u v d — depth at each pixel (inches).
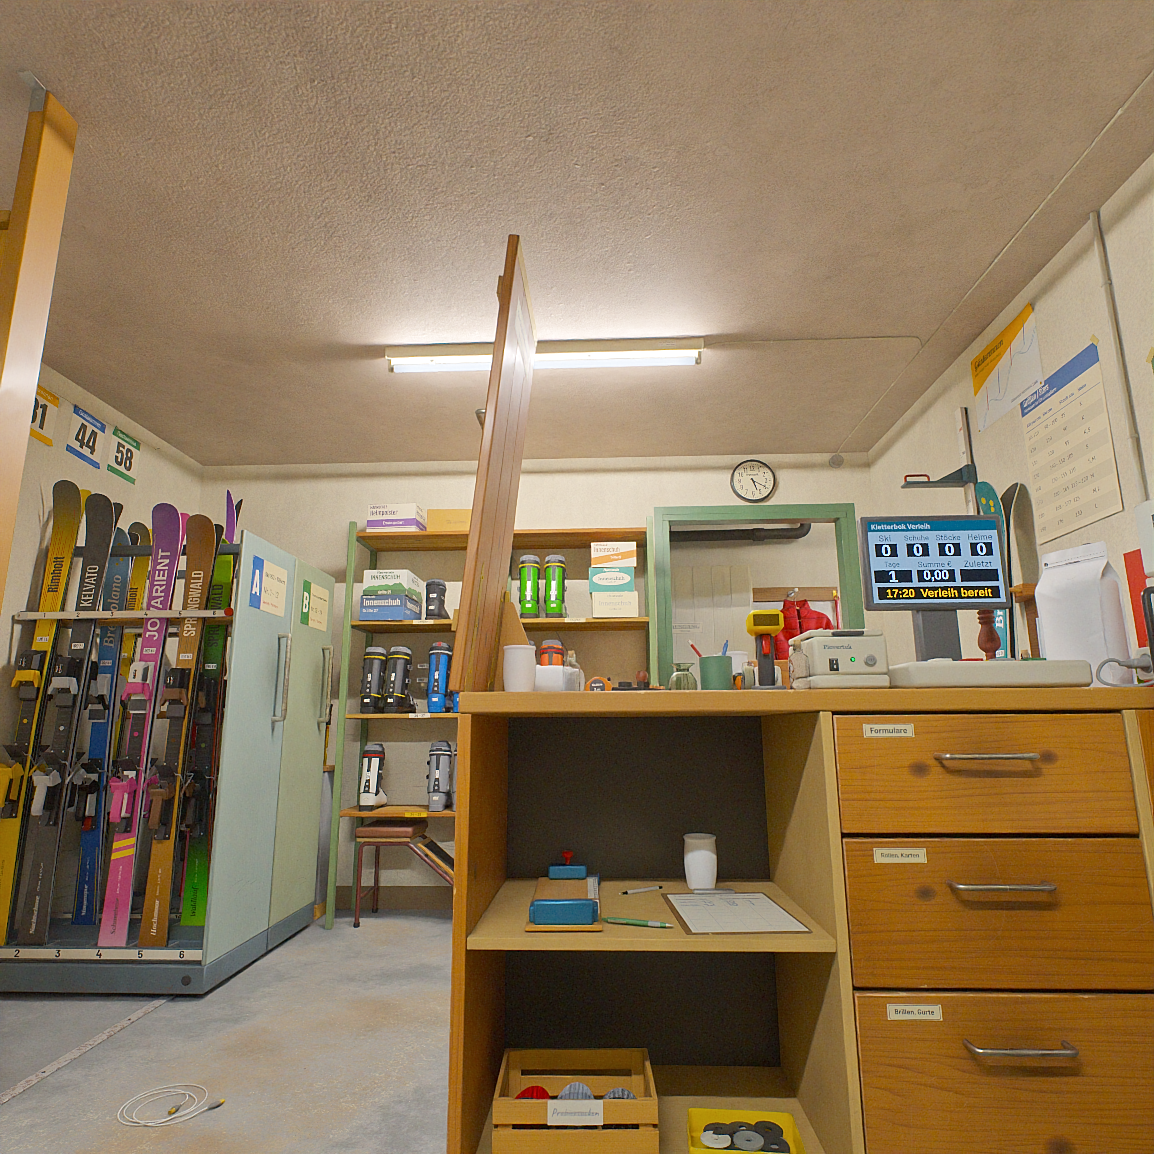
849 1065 47.24
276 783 115.41
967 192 79.55
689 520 153.96
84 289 96.23
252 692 108.01
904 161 75.12
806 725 55.56
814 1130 54.94
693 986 67.28
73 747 106.27
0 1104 67.96
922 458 128.74
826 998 51.40
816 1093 54.26
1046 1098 46.40
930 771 50.76
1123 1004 47.29
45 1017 88.77
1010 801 50.12
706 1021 66.64
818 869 52.92
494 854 62.79
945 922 48.75
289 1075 73.60
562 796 71.26
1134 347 77.13
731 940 49.33
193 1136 62.69
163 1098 69.16
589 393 127.08
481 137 71.77
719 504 154.24
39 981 94.99
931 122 70.28
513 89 66.39
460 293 97.57
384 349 111.91
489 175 76.72
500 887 65.98
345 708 135.08
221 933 98.44
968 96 67.39
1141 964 47.72
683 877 69.25
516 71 64.56
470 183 77.84
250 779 107.03
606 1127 52.89
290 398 128.38
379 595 139.16
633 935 50.41
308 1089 70.73
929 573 64.16
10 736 108.13
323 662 135.30
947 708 51.47
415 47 62.23
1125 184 78.12
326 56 63.02
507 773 71.65
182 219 83.10
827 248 88.77
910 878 49.41
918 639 63.97
